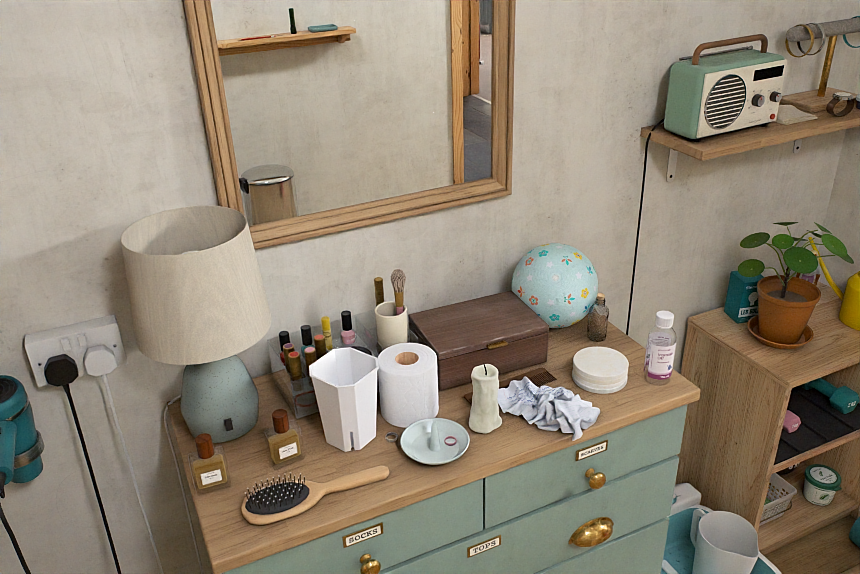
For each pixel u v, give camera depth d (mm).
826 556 2055
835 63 1844
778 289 1874
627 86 1607
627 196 1737
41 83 1141
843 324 1920
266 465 1266
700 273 1956
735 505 1982
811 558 2051
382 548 1243
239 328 1192
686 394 1398
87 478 1452
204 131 1273
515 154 1558
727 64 1520
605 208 1724
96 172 1227
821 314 1966
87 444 1423
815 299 1768
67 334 1284
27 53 1117
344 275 1506
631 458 1428
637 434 1405
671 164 1748
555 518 1406
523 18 1436
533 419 1325
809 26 1662
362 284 1533
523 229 1649
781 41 1739
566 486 1380
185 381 1288
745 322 1944
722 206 1886
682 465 2147
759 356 1809
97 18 1136
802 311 1774
